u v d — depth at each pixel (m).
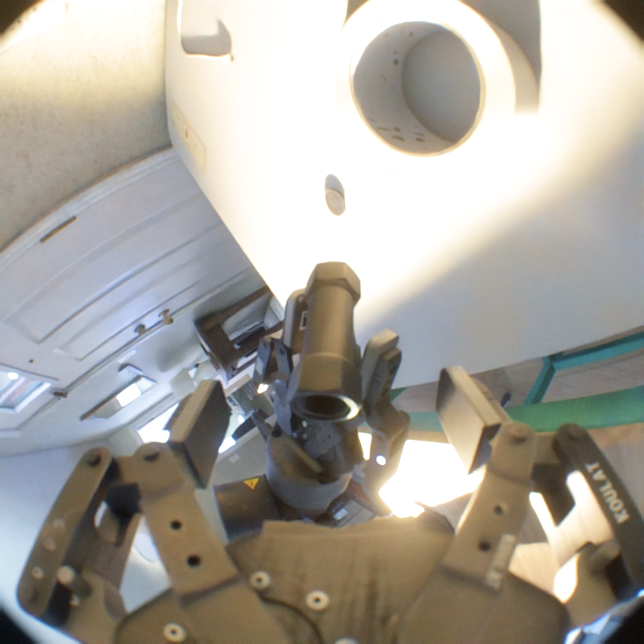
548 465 0.058
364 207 0.216
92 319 0.879
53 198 0.398
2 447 0.881
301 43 0.152
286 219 0.317
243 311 2.274
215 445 0.096
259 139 0.266
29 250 0.437
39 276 0.521
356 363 0.156
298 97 0.192
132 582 1.290
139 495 0.064
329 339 0.131
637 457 0.078
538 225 0.119
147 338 1.404
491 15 0.064
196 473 0.080
